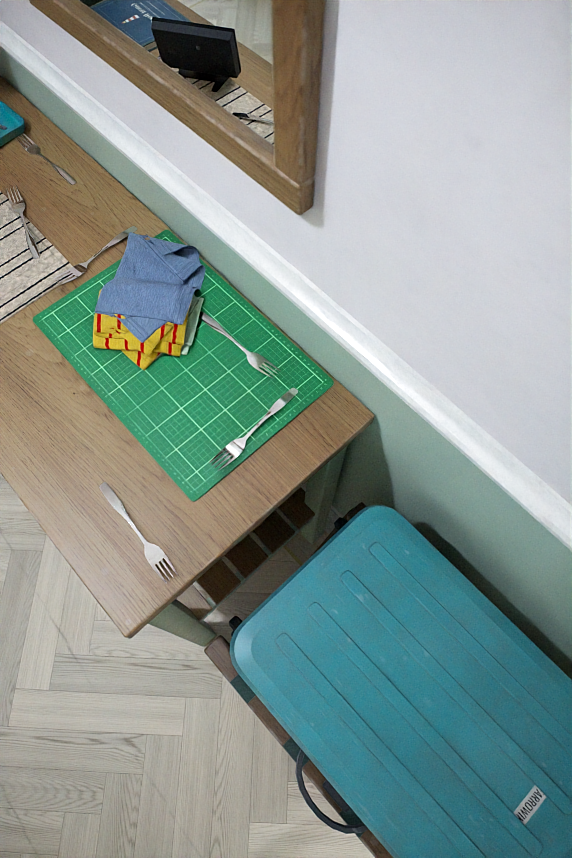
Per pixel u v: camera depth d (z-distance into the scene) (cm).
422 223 55.6
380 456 102.2
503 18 36.9
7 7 99.4
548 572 81.8
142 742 141.8
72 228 107.5
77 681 147.5
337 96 53.2
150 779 138.4
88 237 106.6
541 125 39.8
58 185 112.2
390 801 75.8
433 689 81.7
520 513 77.2
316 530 148.8
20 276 102.3
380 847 92.3
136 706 145.2
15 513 166.1
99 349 96.1
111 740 141.9
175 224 105.5
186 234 104.5
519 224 46.9
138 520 84.2
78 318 98.6
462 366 65.8
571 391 54.8
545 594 87.1
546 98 38.3
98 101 95.9
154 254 101.5
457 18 39.3
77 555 82.0
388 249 62.3
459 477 84.1
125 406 91.6
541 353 54.6
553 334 51.8
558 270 46.8
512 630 85.4
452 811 75.3
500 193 46.3
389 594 87.2
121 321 94.1
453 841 73.6
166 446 88.8
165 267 102.8
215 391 92.9
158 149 90.2
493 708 80.6
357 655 83.2
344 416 91.5
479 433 71.0
